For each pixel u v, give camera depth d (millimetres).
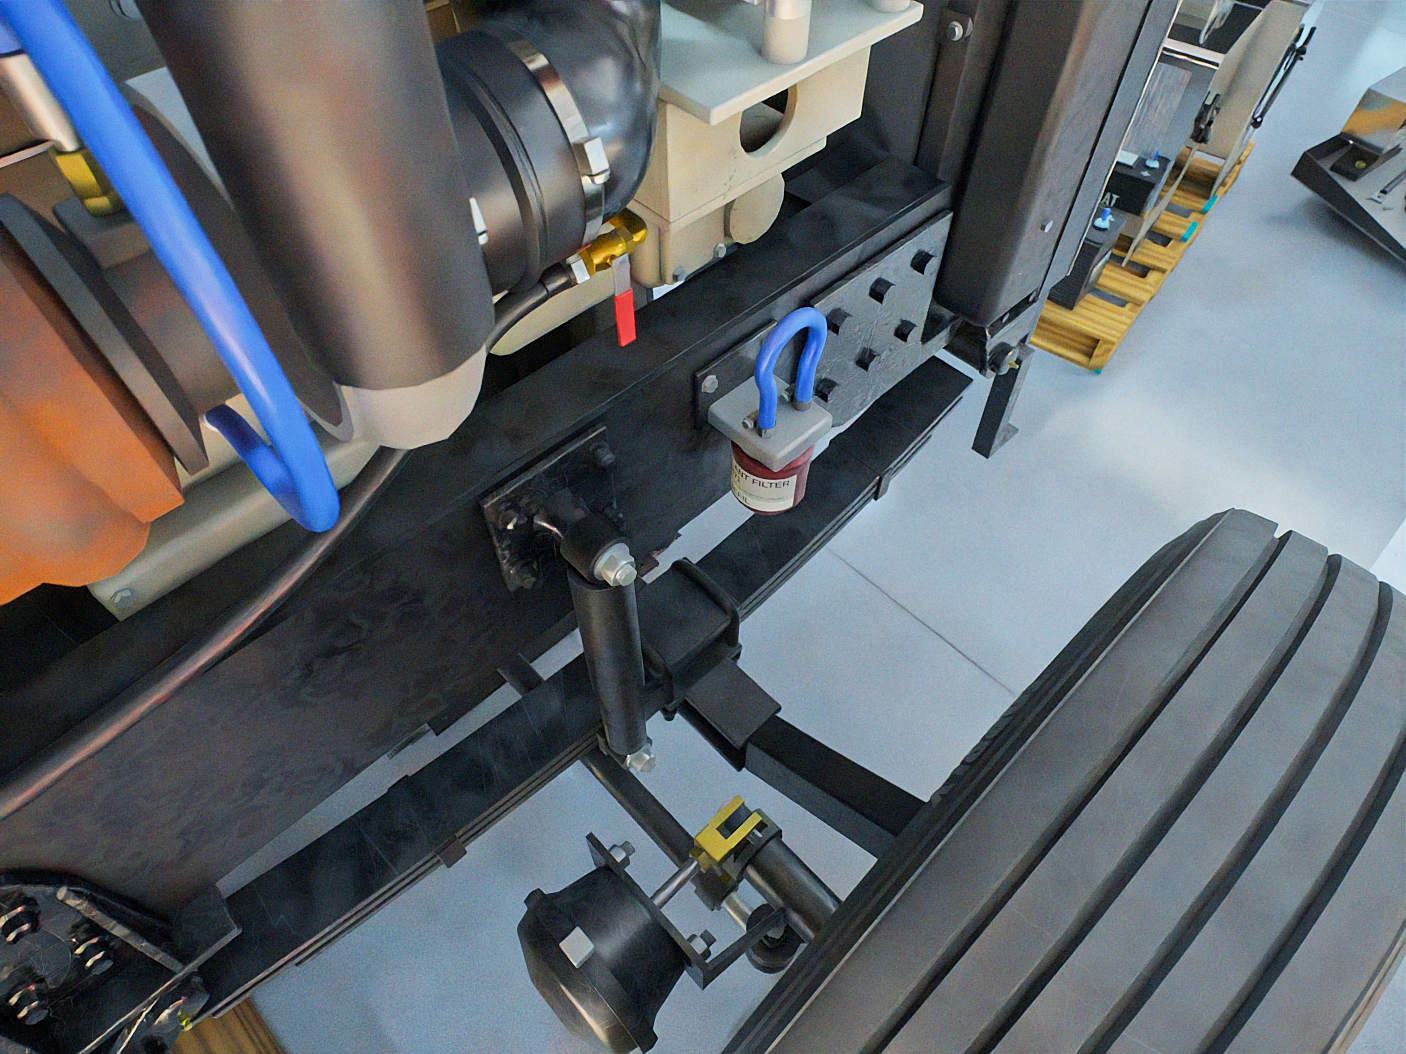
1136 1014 513
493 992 1503
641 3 548
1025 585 1999
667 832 1166
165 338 412
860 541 2071
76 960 721
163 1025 784
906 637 1918
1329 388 2379
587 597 833
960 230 1165
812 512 1361
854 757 1755
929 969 565
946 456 2230
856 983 571
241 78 300
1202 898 542
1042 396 2358
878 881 610
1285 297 2606
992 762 609
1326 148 2847
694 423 945
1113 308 2389
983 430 1664
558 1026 1473
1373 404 2343
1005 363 1380
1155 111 2183
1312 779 564
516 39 486
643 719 1110
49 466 366
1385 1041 1463
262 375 350
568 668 1216
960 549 2058
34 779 577
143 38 513
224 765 735
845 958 581
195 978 809
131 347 385
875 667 1874
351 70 309
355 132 324
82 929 710
